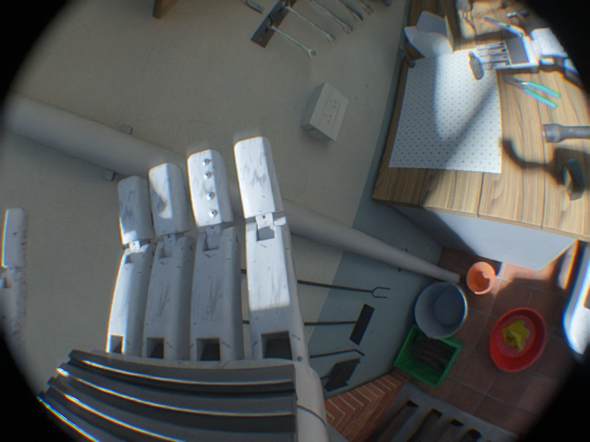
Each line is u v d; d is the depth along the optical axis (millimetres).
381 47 633
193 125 375
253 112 437
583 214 180
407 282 956
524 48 223
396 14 672
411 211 659
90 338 294
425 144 546
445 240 898
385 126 686
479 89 422
